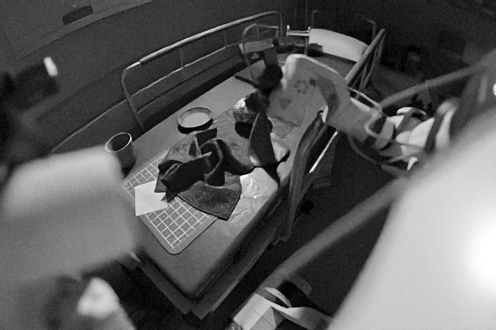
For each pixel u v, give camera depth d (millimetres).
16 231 63
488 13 1409
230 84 1137
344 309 121
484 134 67
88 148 841
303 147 401
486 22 1508
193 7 985
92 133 833
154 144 842
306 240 1235
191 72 1147
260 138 683
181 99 1204
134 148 763
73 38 625
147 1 753
